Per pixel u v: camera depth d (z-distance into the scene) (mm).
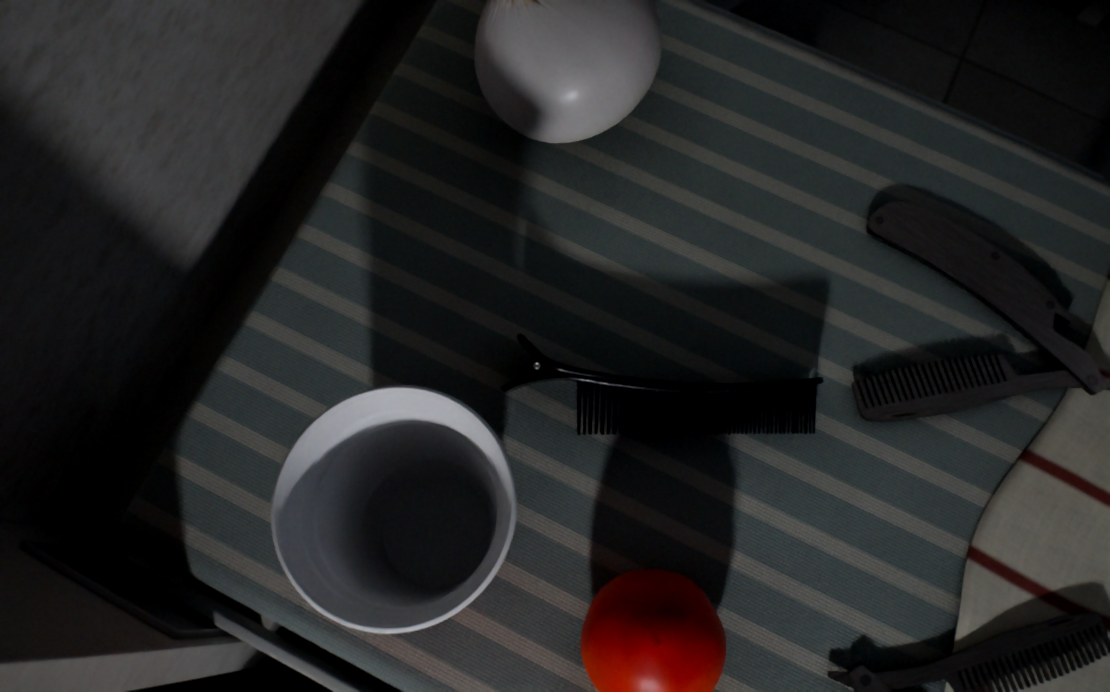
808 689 399
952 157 465
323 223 457
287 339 442
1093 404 431
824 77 477
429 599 355
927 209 458
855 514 419
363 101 583
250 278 552
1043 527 416
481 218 458
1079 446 425
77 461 481
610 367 437
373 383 436
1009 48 1518
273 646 430
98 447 495
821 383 413
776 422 420
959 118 473
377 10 570
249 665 494
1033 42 1521
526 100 416
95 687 324
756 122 471
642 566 413
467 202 460
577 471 424
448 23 487
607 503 421
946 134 469
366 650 404
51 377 429
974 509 419
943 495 421
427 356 439
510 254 453
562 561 414
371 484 389
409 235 455
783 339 441
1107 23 1532
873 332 441
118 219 425
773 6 1540
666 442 428
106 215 415
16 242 368
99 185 402
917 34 1525
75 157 379
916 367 433
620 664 358
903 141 468
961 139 468
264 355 440
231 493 423
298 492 326
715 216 457
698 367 437
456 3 490
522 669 402
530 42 406
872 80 478
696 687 359
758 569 413
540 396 434
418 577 411
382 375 437
